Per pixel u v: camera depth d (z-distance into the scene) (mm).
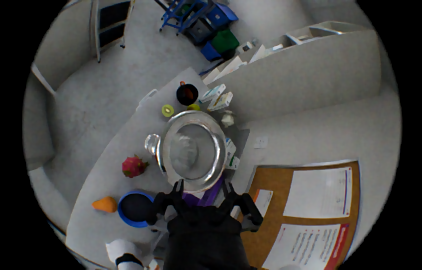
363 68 176
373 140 151
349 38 152
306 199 298
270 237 272
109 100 967
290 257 150
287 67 499
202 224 98
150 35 1347
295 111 662
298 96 580
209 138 386
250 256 240
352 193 149
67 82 527
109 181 301
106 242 169
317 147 418
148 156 442
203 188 300
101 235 172
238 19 1657
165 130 255
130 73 1157
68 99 564
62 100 496
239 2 1380
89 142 755
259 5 1282
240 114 931
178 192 155
